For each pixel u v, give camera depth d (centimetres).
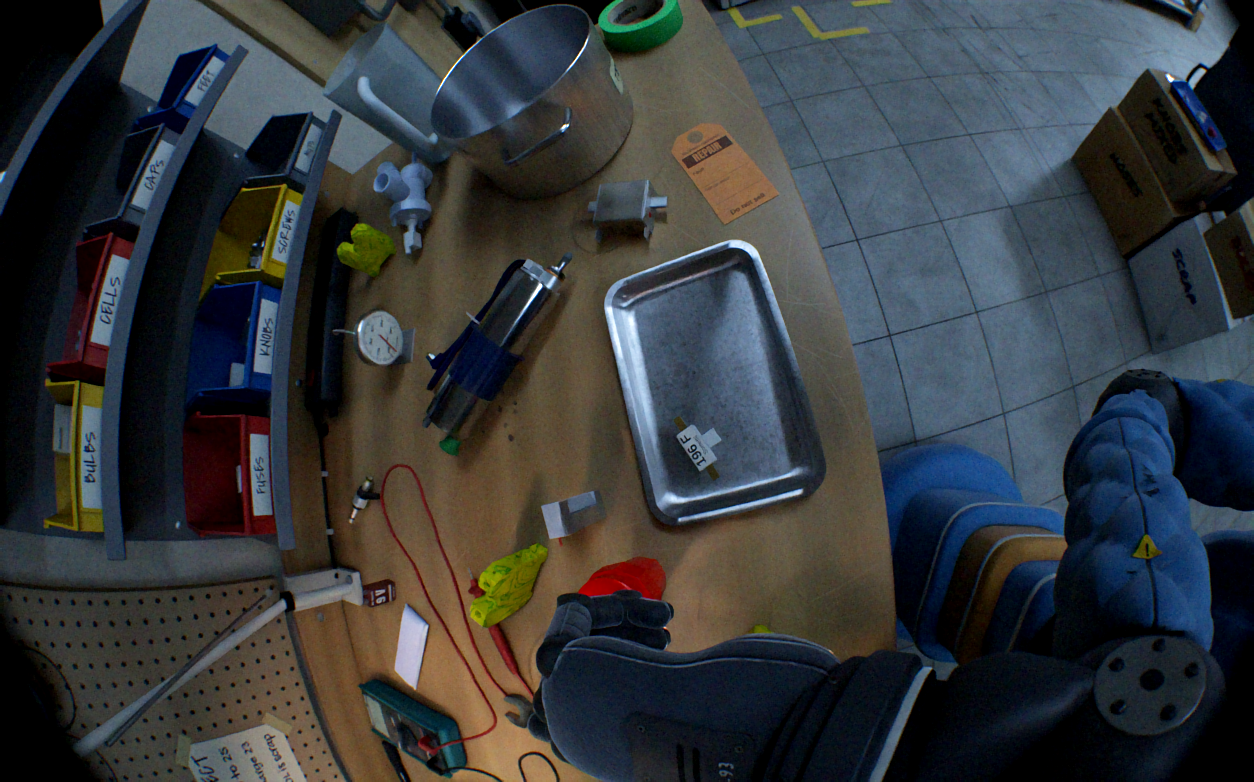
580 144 34.8
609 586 22.3
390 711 32.2
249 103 40.5
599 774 8.9
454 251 45.0
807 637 24.6
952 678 5.4
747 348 30.6
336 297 50.8
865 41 121.9
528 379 37.5
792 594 25.9
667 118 38.0
